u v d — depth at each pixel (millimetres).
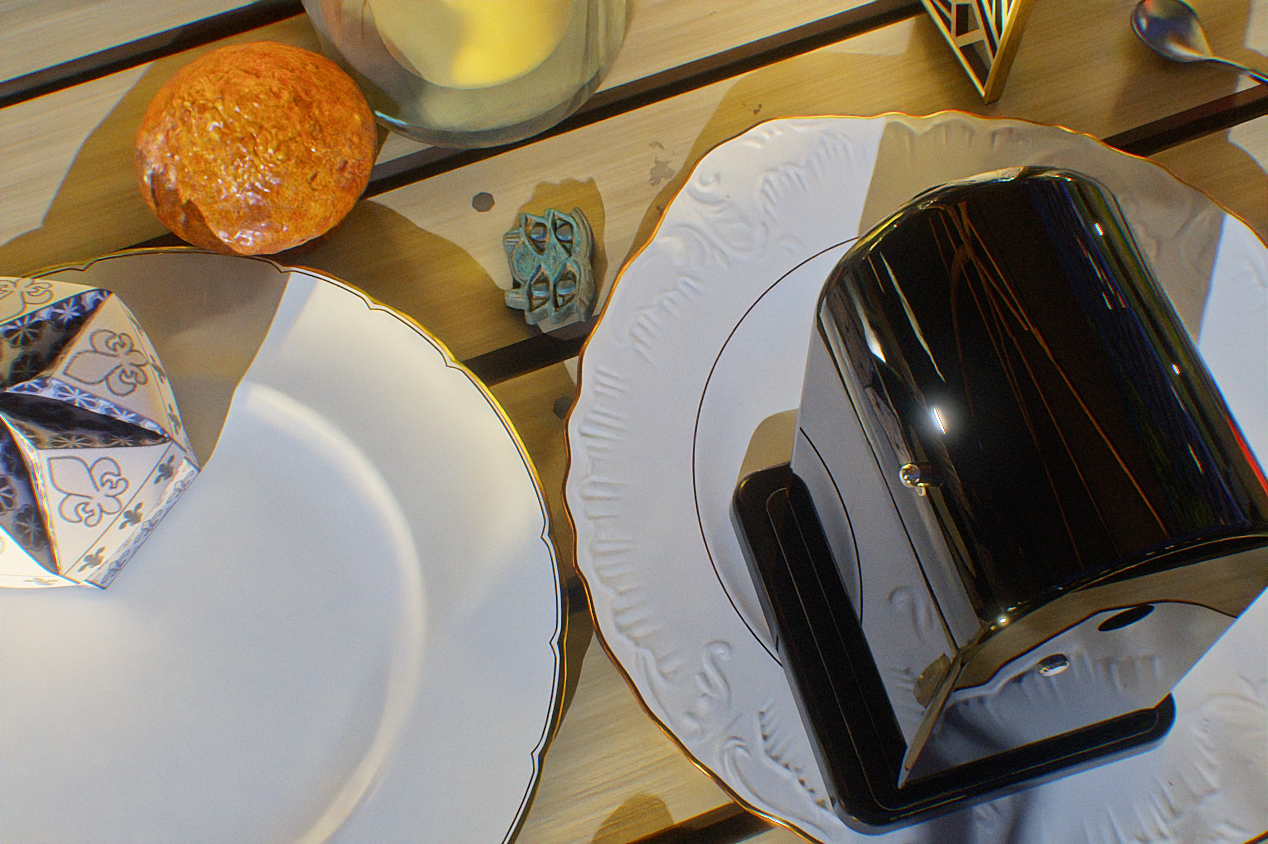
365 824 453
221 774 467
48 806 464
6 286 454
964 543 322
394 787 457
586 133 556
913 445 335
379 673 476
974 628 320
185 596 488
